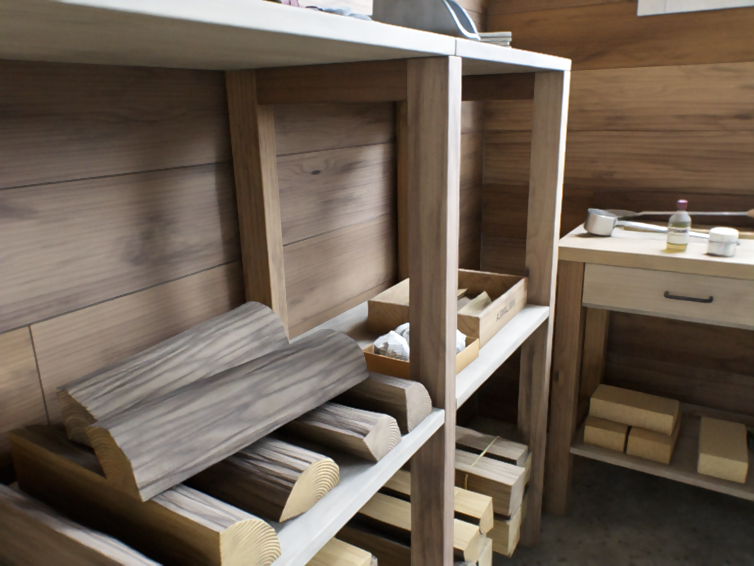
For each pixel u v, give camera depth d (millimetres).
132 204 973
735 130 1793
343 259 1511
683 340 2018
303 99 1015
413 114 916
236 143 1114
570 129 2029
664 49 1832
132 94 945
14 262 827
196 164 1071
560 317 1718
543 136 1431
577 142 2030
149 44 636
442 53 846
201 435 713
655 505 1928
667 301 1555
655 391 2112
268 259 1149
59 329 893
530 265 1530
